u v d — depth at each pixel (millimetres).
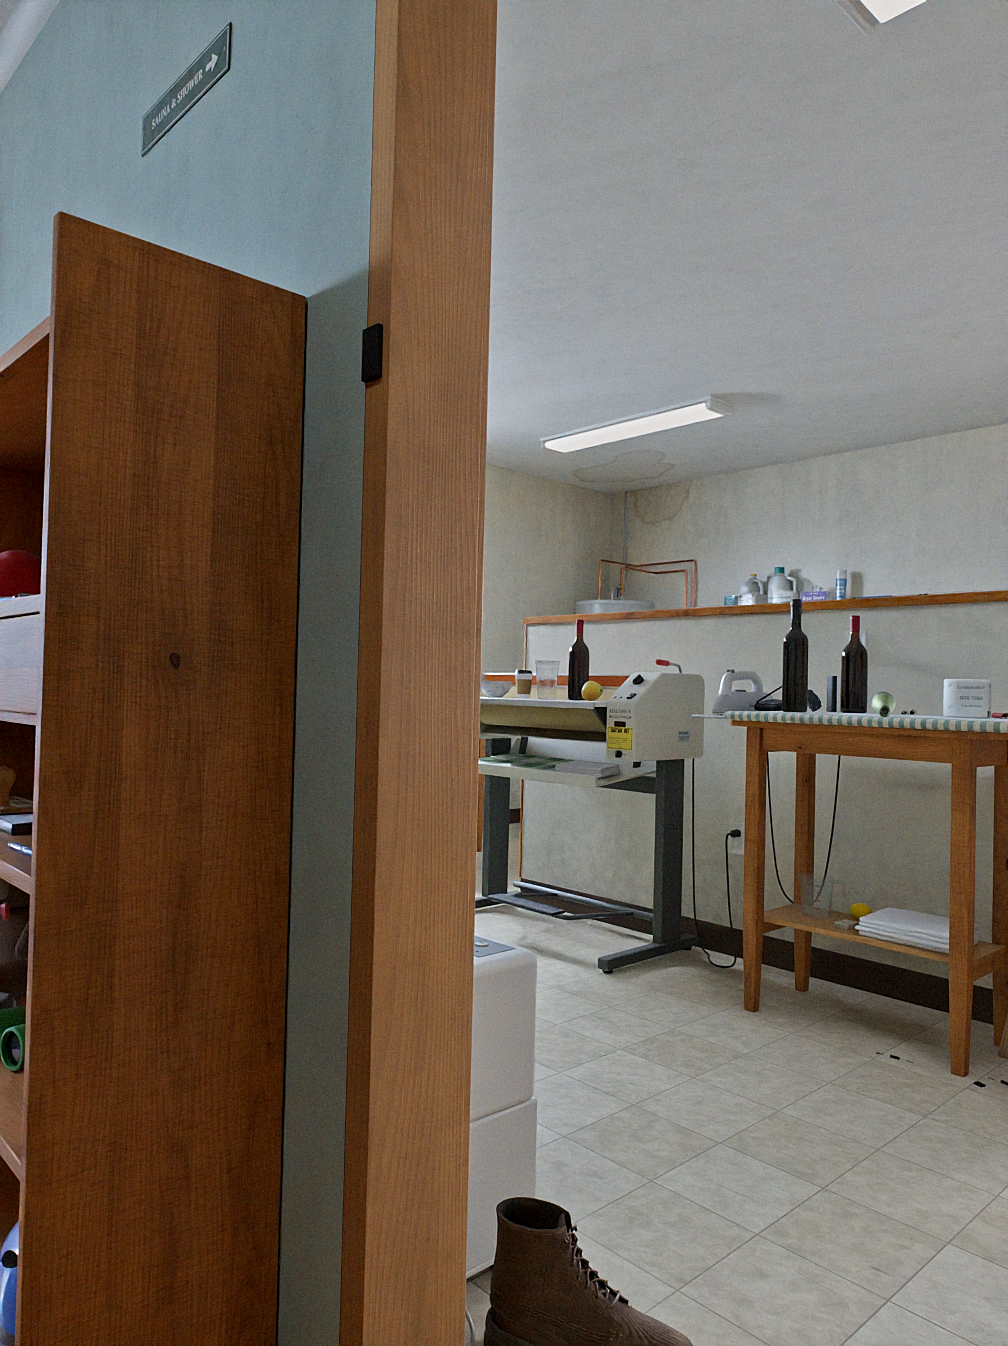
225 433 1098
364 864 1049
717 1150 1897
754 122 2470
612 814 3736
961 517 5251
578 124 2497
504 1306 1277
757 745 2736
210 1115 1087
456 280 1112
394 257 1050
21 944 1465
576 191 2832
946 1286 1475
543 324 3870
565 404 4945
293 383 1160
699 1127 1996
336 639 1105
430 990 1087
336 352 1125
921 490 5420
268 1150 1138
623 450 5859
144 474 1033
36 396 1223
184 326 1064
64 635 976
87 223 991
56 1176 971
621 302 3632
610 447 5794
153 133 1554
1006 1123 2050
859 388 4575
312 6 1193
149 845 1037
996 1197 1744
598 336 3986
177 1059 1060
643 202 2887
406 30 1061
